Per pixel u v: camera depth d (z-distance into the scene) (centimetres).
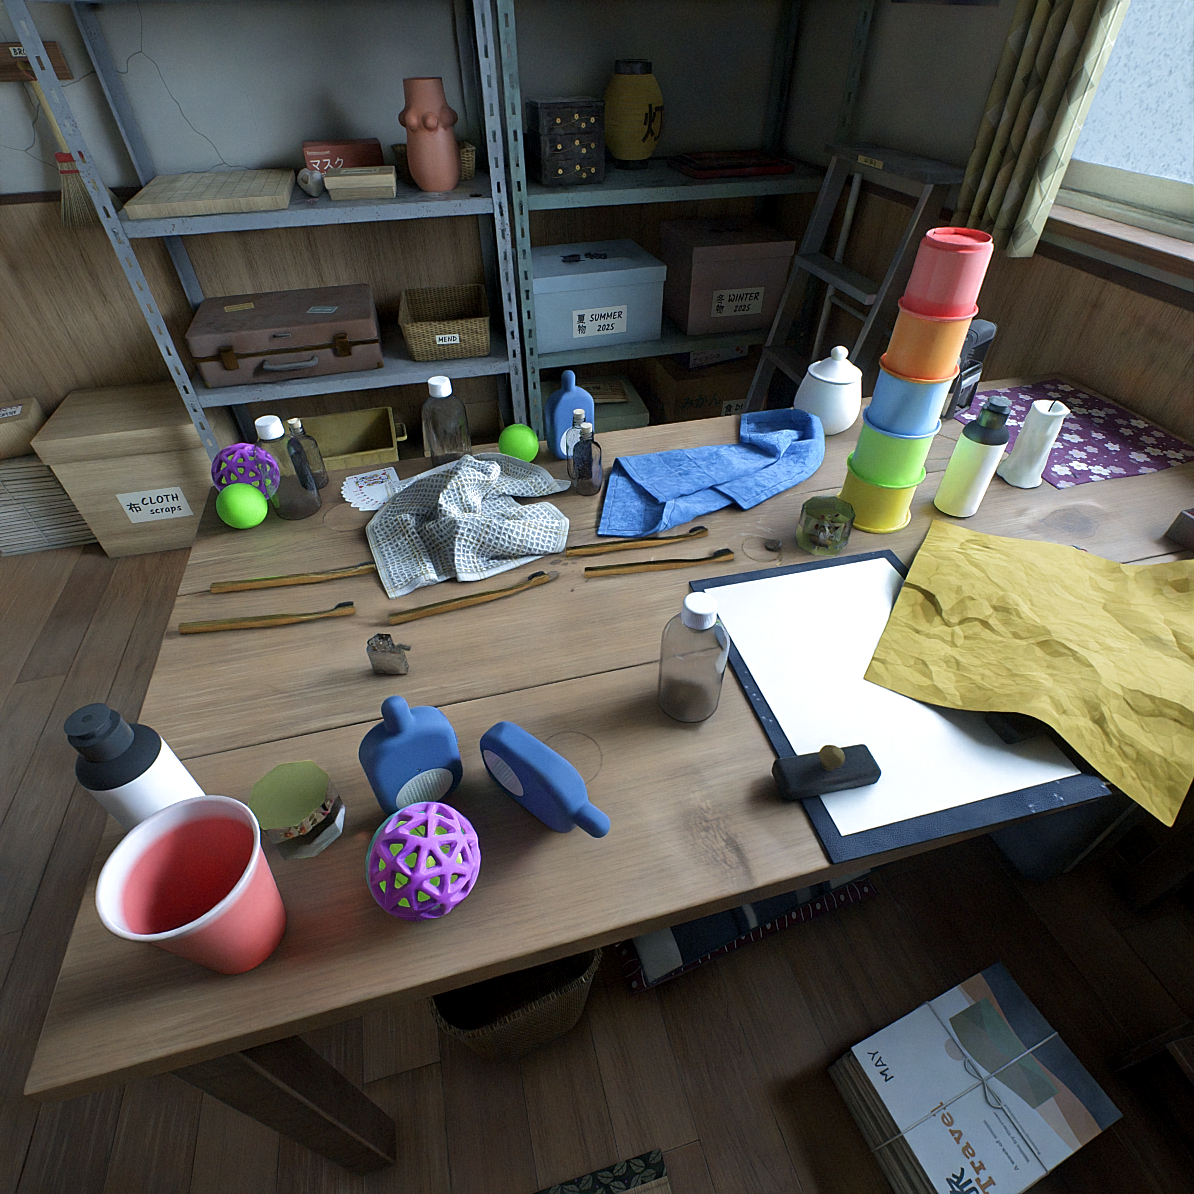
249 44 156.7
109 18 147.7
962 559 76.5
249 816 43.6
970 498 86.1
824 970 112.6
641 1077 101.4
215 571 80.6
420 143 151.8
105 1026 44.4
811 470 96.3
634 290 182.8
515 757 51.9
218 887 49.1
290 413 216.0
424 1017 107.6
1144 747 60.0
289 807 51.2
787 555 82.5
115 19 148.1
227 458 86.0
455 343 180.8
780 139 201.3
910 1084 88.9
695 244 182.0
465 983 48.6
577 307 181.1
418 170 155.5
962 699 63.5
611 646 70.9
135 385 196.4
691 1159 94.0
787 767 56.8
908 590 75.0
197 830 45.9
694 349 195.4
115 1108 98.5
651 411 232.1
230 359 165.7
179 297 186.5
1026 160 115.3
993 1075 89.5
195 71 157.2
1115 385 115.7
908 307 69.9
